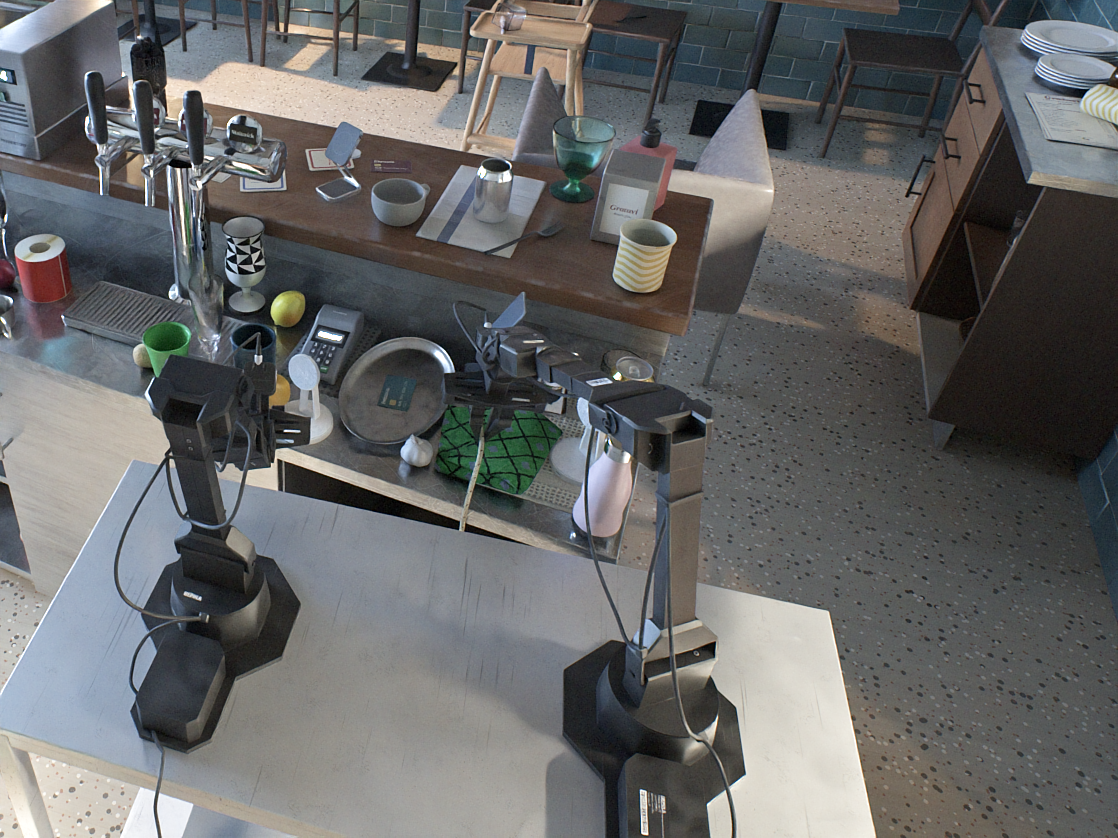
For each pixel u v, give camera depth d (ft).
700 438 3.260
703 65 15.551
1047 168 7.387
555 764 3.703
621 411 3.388
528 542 4.699
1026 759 6.521
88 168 6.621
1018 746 6.596
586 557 4.575
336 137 6.110
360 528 4.684
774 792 3.592
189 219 5.869
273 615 4.258
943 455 8.836
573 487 4.850
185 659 3.930
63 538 6.849
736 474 8.718
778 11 13.384
